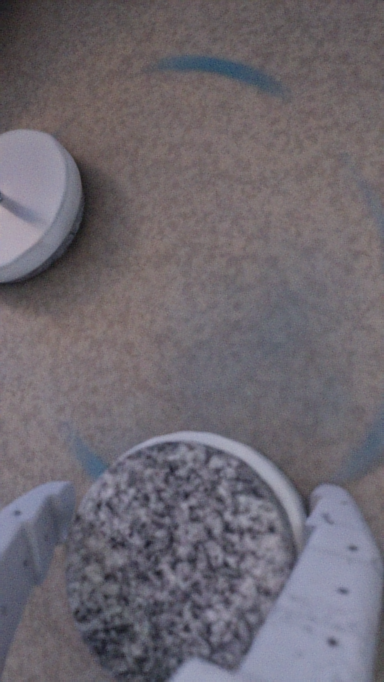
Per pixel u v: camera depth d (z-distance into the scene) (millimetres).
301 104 161
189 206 164
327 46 164
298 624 75
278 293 146
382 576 87
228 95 171
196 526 104
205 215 161
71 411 158
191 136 172
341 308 139
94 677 134
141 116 182
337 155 152
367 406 130
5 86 212
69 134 192
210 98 174
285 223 151
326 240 145
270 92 166
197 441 114
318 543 92
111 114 187
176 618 101
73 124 192
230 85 172
